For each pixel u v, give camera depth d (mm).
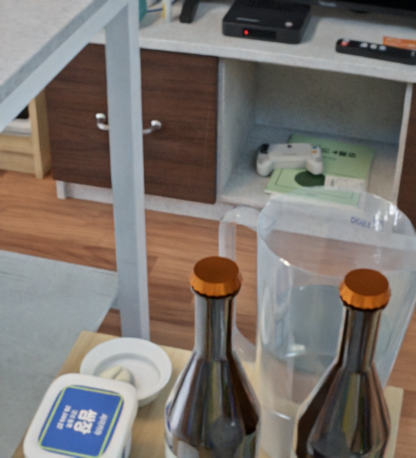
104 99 1911
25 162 2202
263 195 1996
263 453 742
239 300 1818
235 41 1779
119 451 666
